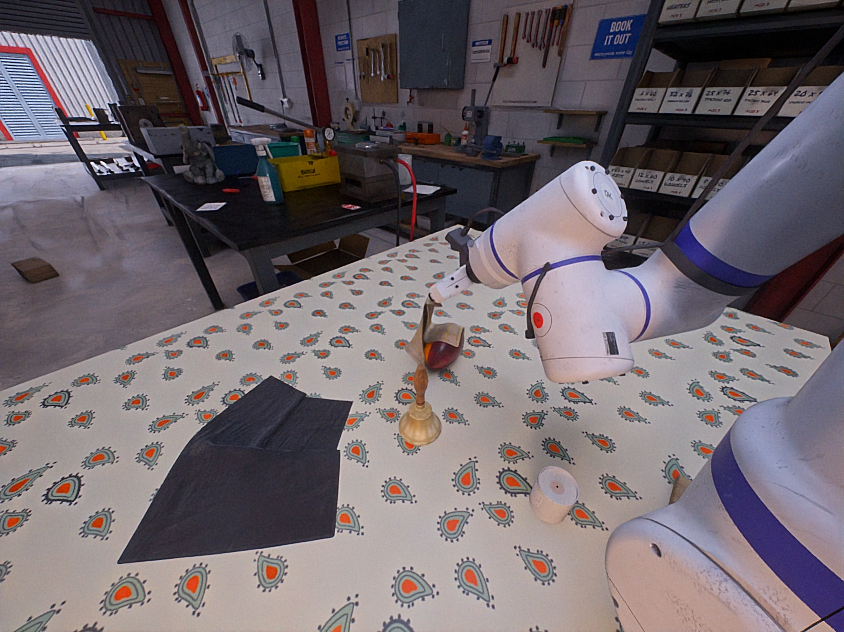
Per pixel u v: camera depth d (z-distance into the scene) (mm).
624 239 1555
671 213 1573
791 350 780
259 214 1181
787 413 177
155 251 2988
